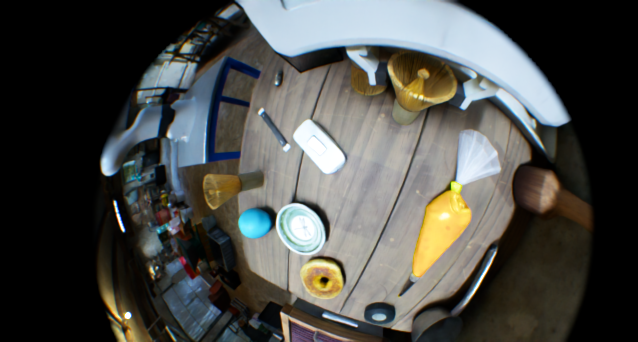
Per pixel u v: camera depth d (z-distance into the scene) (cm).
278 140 19.2
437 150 15.2
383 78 6.7
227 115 91.0
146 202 183.7
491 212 15.6
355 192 20.8
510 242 15.7
